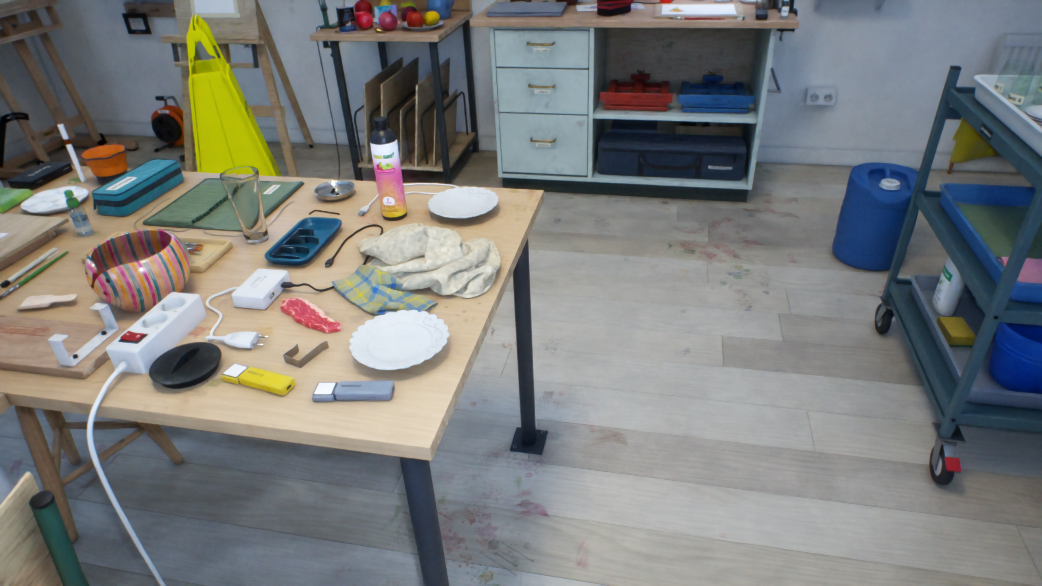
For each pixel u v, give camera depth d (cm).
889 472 174.7
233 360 103.0
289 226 140.7
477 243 128.2
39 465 155.2
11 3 342.8
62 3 382.6
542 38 285.8
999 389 169.7
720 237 283.6
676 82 335.5
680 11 279.8
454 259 119.0
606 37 329.2
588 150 308.6
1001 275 143.1
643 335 228.0
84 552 162.8
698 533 161.2
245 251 132.2
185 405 94.7
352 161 335.5
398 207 139.7
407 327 106.4
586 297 248.8
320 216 144.2
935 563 152.3
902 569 151.3
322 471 181.9
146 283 110.6
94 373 101.5
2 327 109.9
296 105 369.3
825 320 231.5
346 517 168.8
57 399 96.8
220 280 123.2
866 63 315.8
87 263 110.7
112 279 108.9
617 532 162.2
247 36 294.1
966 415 161.6
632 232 290.1
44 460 155.3
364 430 89.2
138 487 179.5
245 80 385.4
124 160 162.8
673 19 271.2
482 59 351.3
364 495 174.5
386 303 110.7
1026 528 159.1
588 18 278.8
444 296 116.0
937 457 168.7
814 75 323.1
